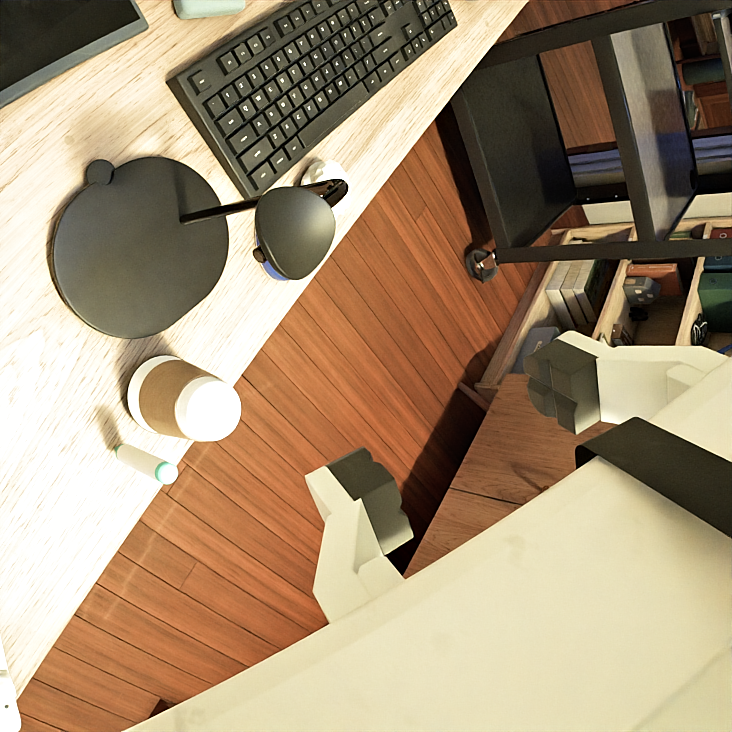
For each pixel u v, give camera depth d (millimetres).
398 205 1823
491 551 85
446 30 753
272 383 1514
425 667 71
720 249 1456
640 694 60
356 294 1711
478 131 1781
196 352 532
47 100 424
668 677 61
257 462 1488
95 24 436
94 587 1183
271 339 1508
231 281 556
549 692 64
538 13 2432
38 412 432
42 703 1085
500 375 2098
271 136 556
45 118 424
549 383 145
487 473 1680
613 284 2105
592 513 86
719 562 72
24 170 416
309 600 1621
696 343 1861
